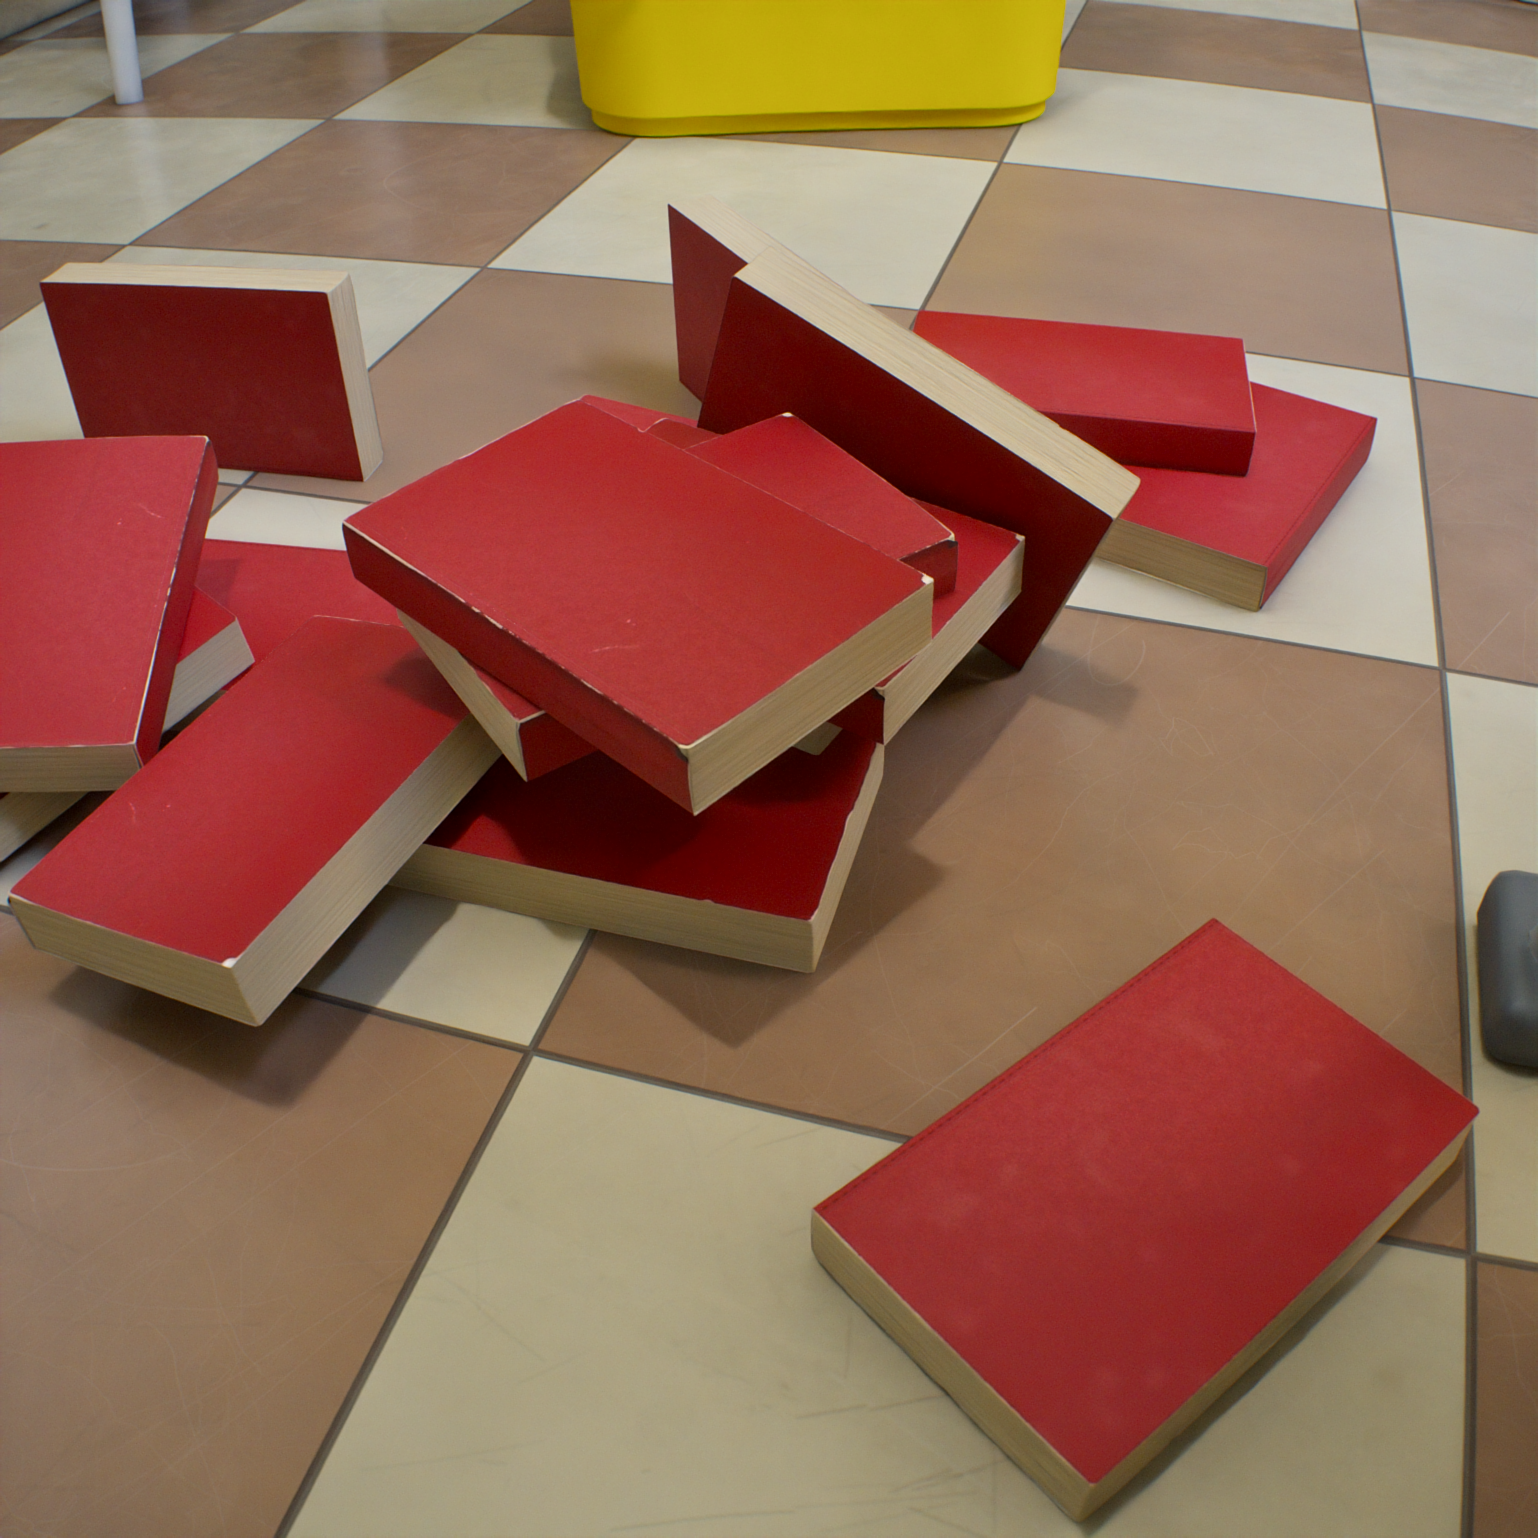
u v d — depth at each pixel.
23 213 1.165
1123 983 0.518
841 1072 0.492
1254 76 1.377
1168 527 0.695
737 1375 0.410
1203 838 0.573
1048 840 0.574
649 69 1.181
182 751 0.542
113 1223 0.448
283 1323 0.423
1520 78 1.420
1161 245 1.031
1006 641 0.646
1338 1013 0.472
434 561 0.499
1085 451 0.577
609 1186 0.460
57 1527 0.371
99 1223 0.448
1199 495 0.717
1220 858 0.564
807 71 1.189
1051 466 0.569
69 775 0.538
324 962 0.532
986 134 1.223
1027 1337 0.390
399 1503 0.381
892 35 1.172
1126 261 1.008
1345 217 1.081
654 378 0.878
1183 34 1.497
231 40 1.578
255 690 0.569
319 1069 0.495
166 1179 0.461
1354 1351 0.408
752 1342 0.418
